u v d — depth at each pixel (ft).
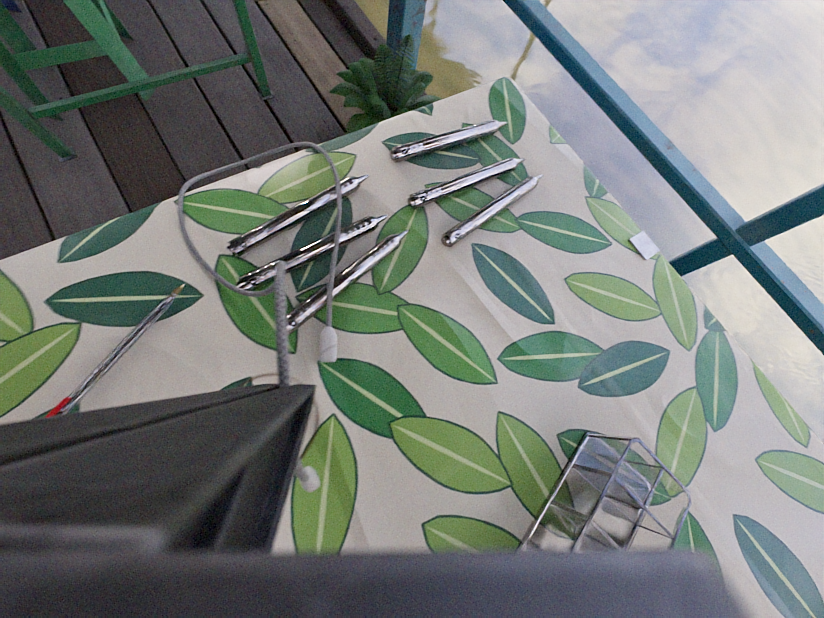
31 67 3.036
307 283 0.814
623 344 0.896
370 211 0.904
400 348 0.797
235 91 3.934
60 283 0.727
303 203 0.834
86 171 3.338
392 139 0.994
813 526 0.815
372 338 0.794
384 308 0.823
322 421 0.720
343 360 0.768
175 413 0.179
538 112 1.129
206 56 4.030
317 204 0.844
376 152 0.970
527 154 1.058
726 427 0.864
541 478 0.752
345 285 0.790
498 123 1.029
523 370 0.827
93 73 3.716
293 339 0.767
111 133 3.518
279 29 4.350
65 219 3.157
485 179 0.964
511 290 0.894
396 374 0.776
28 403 0.649
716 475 0.819
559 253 0.957
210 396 0.243
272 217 0.855
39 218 3.120
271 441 0.264
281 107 3.966
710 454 0.834
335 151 0.948
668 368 0.894
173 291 0.743
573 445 0.788
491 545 0.695
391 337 0.802
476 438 0.758
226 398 0.234
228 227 0.828
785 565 0.775
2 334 0.679
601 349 0.881
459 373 0.800
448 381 0.789
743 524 0.791
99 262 0.754
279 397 0.248
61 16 3.893
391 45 3.468
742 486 0.821
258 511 0.243
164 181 3.432
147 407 0.190
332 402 0.736
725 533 0.778
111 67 3.777
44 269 0.730
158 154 3.525
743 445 0.856
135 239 0.782
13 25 3.421
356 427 0.727
